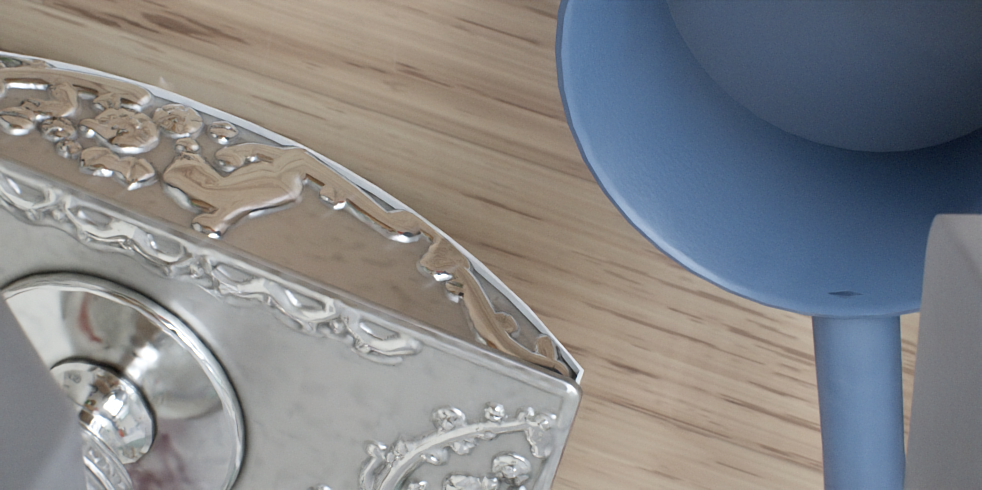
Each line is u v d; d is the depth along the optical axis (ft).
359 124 1.103
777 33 0.985
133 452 1.108
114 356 1.084
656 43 0.980
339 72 1.089
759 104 1.010
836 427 0.959
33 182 1.045
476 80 1.065
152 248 1.044
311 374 1.061
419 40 1.062
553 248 1.109
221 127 1.118
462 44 1.056
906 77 0.977
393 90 1.084
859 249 0.949
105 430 1.082
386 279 1.057
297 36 1.084
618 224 1.088
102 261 1.063
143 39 1.116
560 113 1.061
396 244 1.080
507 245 1.118
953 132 0.985
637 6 0.963
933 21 0.956
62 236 1.062
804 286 0.933
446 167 1.101
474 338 1.037
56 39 1.134
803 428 1.125
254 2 1.080
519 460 1.047
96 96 1.115
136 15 1.109
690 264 0.931
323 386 1.063
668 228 0.935
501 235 1.115
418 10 1.052
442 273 1.066
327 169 1.107
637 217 0.927
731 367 1.117
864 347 0.934
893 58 0.973
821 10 0.971
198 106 1.128
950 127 0.984
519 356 1.027
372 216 1.088
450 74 1.068
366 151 1.112
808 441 1.129
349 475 1.093
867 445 0.958
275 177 1.090
